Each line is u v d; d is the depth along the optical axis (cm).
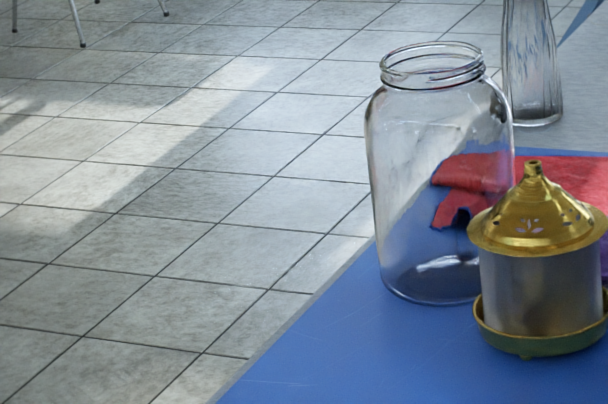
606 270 169.3
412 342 166.1
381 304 174.8
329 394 158.3
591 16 260.8
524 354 157.8
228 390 161.4
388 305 174.4
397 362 162.6
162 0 621.9
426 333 167.6
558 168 203.2
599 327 158.0
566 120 219.6
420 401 155.1
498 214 157.1
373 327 170.2
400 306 173.9
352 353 165.5
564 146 211.1
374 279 180.7
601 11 262.6
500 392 154.9
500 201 158.4
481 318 165.1
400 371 160.9
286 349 167.9
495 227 156.5
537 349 156.9
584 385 154.3
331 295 178.3
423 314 171.6
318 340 168.9
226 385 162.9
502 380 156.9
